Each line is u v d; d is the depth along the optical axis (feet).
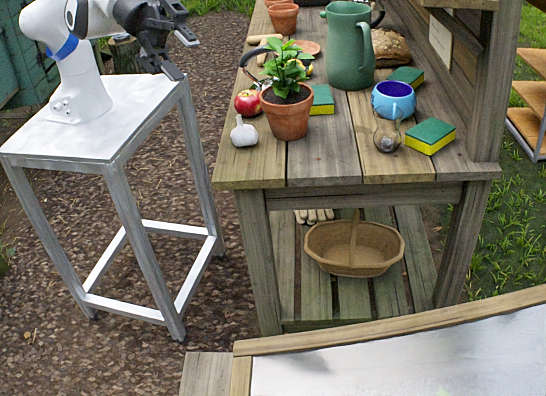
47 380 5.019
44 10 3.347
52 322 5.725
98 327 5.631
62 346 5.417
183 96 4.731
